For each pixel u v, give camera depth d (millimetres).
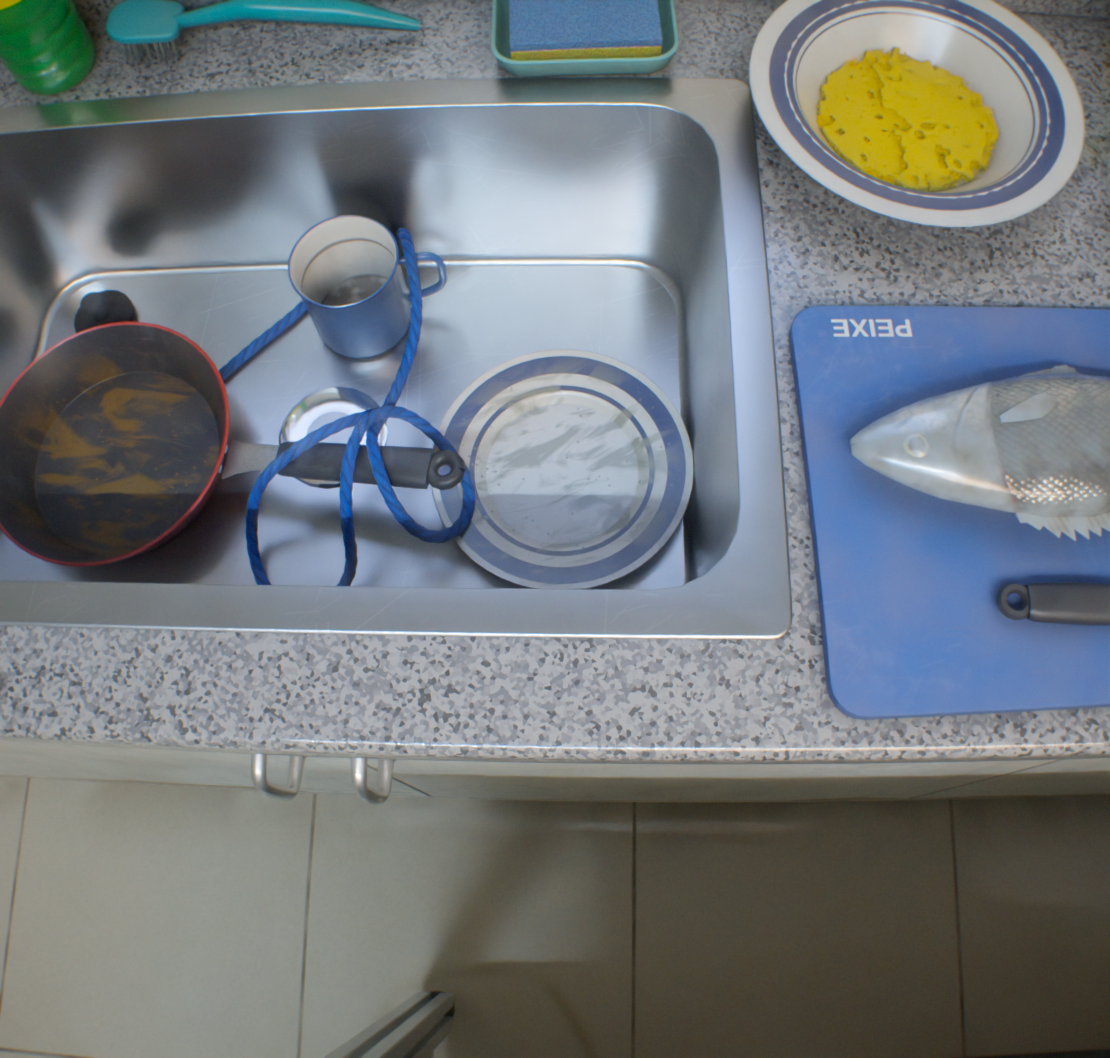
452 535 668
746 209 586
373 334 720
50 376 721
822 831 1304
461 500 695
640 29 604
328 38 649
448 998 1185
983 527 506
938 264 573
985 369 538
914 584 497
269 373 749
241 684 499
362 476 645
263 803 1335
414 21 636
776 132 565
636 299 762
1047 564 499
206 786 1186
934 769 831
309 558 698
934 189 582
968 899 1266
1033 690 477
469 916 1280
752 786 983
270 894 1294
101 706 497
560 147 657
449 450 643
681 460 698
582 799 1180
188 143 649
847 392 534
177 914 1286
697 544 669
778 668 495
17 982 1256
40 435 729
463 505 687
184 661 504
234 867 1307
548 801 1329
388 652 503
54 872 1306
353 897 1291
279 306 769
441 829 1319
